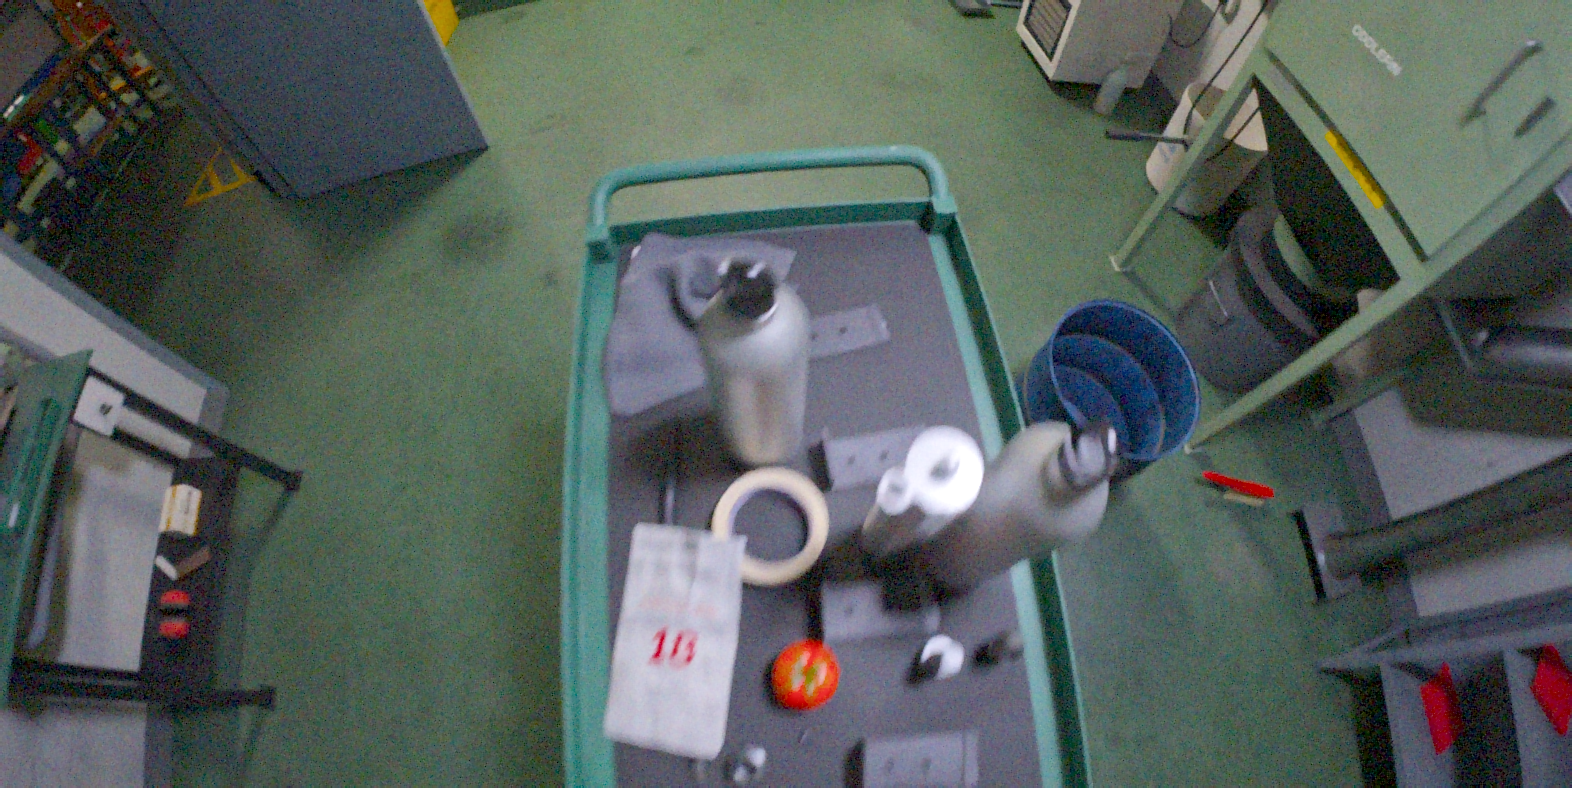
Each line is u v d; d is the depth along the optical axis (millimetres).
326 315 1680
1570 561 558
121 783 825
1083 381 1347
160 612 1007
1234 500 1298
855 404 594
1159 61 1965
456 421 1487
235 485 1184
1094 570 1255
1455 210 526
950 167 1847
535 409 1495
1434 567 966
